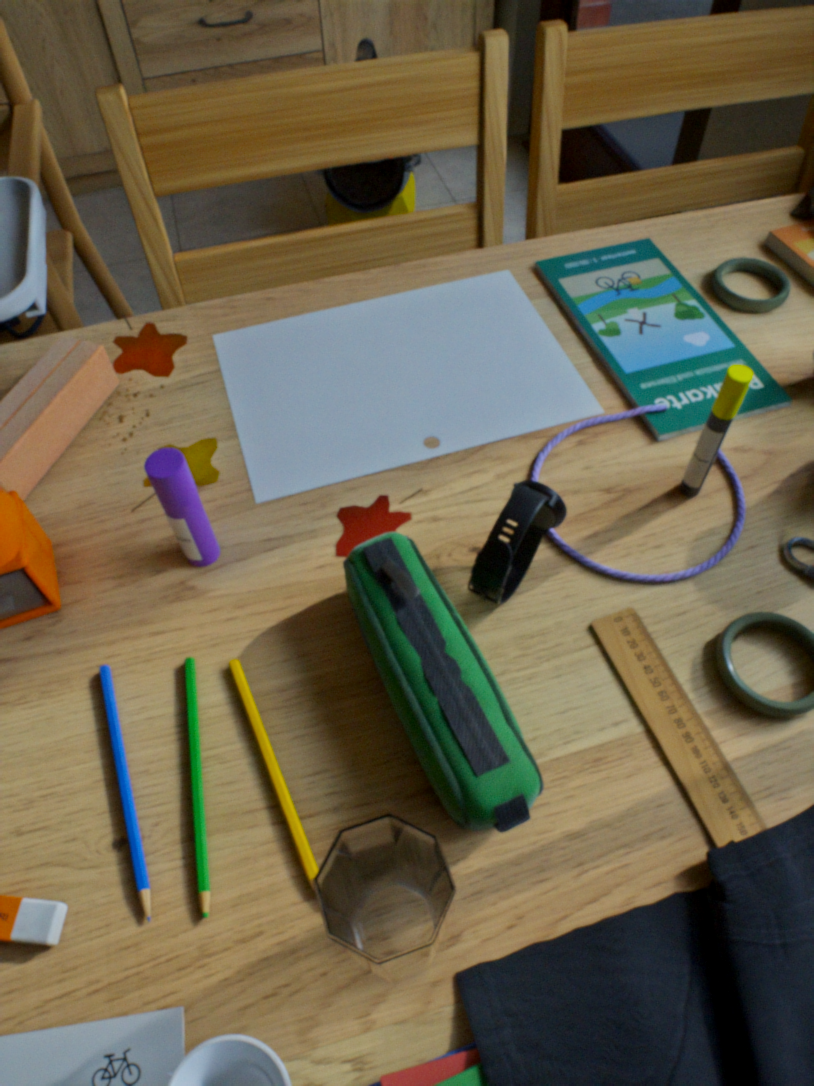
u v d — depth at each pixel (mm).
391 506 571
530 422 618
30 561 485
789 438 604
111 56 1945
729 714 471
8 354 683
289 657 500
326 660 498
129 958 397
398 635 448
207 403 639
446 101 801
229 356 672
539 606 519
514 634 507
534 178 899
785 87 901
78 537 560
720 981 383
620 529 555
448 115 813
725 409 494
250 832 435
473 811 393
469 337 680
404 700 435
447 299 712
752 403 618
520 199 2160
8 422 569
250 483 587
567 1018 367
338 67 757
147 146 756
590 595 523
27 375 599
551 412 624
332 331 689
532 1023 367
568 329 685
